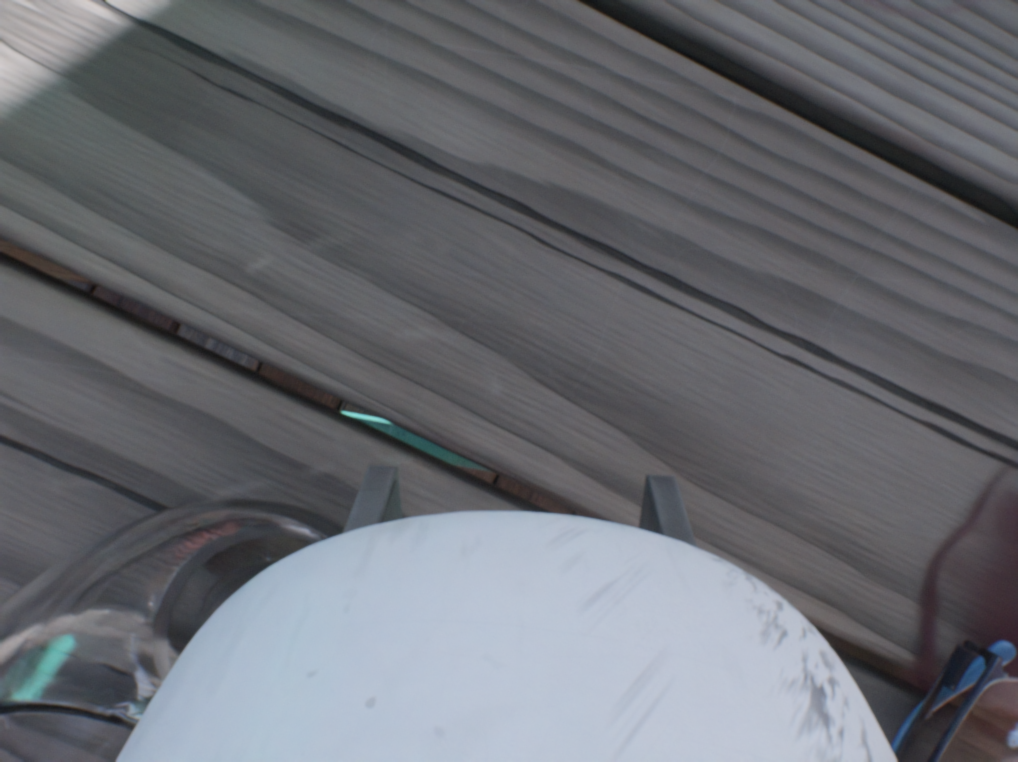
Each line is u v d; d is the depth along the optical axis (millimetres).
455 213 187
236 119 184
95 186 183
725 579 64
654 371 191
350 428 192
